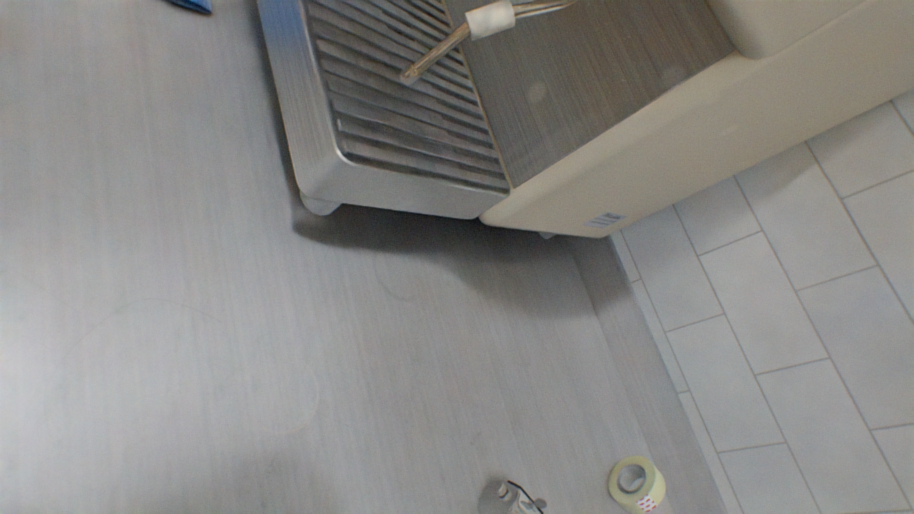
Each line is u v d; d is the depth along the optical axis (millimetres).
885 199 491
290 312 341
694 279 605
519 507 360
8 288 238
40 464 220
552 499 454
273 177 379
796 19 283
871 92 431
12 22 291
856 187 506
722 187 588
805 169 535
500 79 451
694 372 602
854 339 503
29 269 247
